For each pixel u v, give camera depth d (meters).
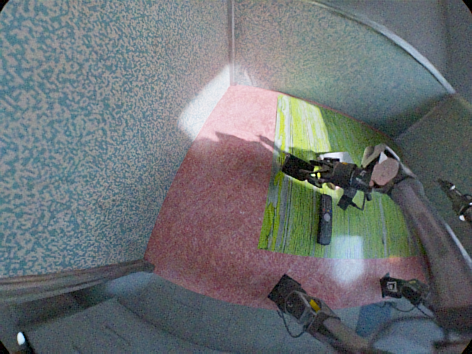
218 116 0.637
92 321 0.319
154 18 0.140
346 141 0.587
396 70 0.305
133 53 0.151
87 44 0.070
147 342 0.418
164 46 0.211
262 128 0.598
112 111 0.167
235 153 0.524
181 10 0.181
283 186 0.457
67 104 0.085
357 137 0.615
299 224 0.392
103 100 0.141
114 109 0.170
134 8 0.092
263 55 0.588
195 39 0.298
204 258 0.345
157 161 0.351
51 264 0.068
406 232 0.329
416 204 0.076
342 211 0.407
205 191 0.447
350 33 0.301
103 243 0.185
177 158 0.461
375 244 0.331
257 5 0.333
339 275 0.300
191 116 0.475
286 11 0.329
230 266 0.336
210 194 0.442
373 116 0.631
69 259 0.102
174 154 0.435
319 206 0.420
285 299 0.235
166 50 0.223
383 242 0.329
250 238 0.377
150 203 0.352
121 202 0.238
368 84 0.476
